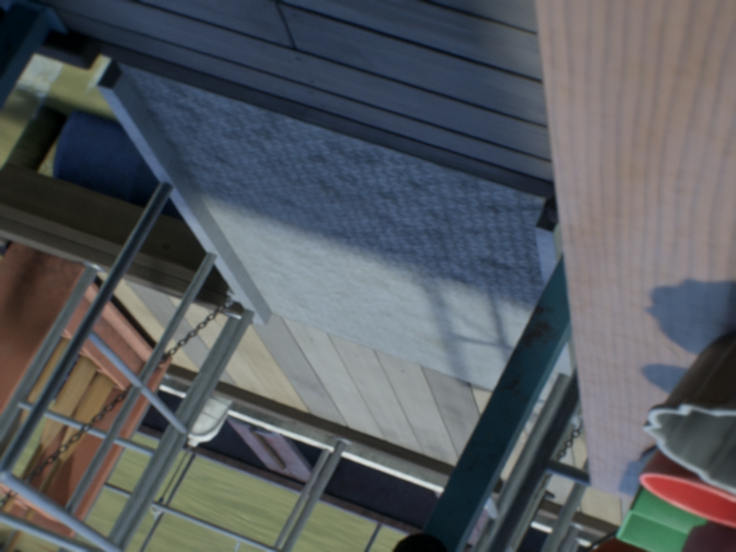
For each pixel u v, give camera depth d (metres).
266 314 5.407
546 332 3.303
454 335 4.856
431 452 6.565
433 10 2.952
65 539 5.301
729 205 1.067
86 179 5.962
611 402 1.607
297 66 3.431
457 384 5.384
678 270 1.209
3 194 5.749
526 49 2.952
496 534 3.295
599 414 1.666
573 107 1.021
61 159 5.971
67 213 5.693
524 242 3.882
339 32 3.194
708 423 1.316
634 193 1.109
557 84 1.000
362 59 3.270
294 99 3.611
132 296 6.047
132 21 3.554
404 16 3.020
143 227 4.344
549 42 0.953
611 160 1.073
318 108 3.613
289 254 4.740
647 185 1.088
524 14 2.829
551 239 3.642
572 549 6.729
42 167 6.850
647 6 0.871
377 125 3.564
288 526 6.922
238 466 8.574
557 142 1.080
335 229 4.354
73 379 6.367
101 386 6.625
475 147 3.465
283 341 5.776
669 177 1.062
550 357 3.286
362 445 6.709
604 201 1.142
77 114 5.954
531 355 3.292
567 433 5.047
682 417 1.279
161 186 4.373
